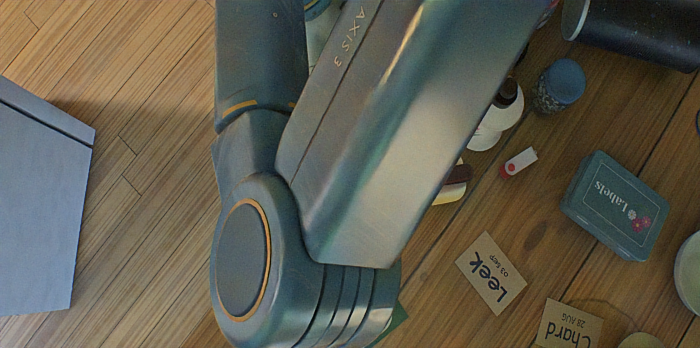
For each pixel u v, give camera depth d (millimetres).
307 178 290
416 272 742
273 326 282
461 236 755
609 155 789
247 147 354
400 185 288
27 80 1511
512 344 729
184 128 1510
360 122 266
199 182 1482
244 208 315
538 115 787
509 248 755
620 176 731
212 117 1520
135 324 1398
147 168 1482
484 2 252
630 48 759
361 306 314
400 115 263
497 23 264
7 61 1518
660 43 742
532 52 814
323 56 300
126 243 1439
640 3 731
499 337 730
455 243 752
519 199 769
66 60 1529
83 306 1398
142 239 1443
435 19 247
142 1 1577
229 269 314
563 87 716
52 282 1286
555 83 716
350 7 290
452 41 255
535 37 819
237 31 411
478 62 271
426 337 725
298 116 308
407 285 738
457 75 268
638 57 775
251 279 295
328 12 543
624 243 714
